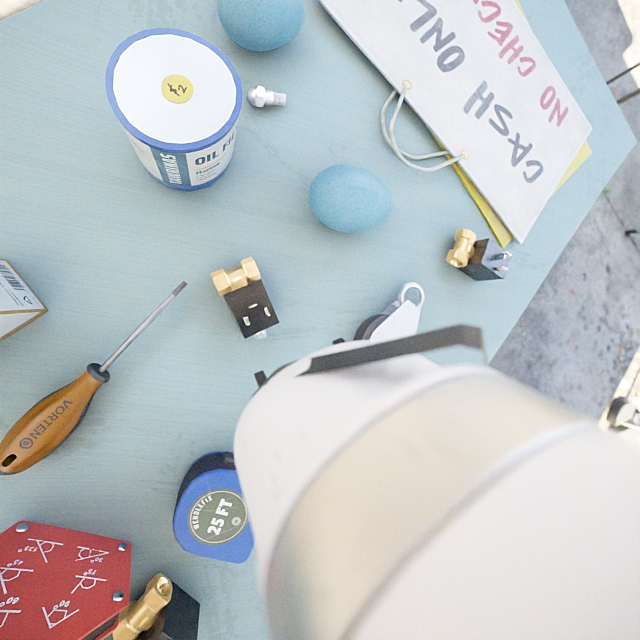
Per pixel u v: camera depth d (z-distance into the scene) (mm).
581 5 1629
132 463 251
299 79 300
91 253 244
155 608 232
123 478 248
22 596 186
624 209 1734
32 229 231
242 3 232
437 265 346
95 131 245
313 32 305
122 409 249
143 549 252
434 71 336
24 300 211
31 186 230
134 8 254
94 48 244
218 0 239
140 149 191
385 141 328
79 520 238
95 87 244
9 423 225
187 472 256
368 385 82
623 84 1742
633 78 1770
